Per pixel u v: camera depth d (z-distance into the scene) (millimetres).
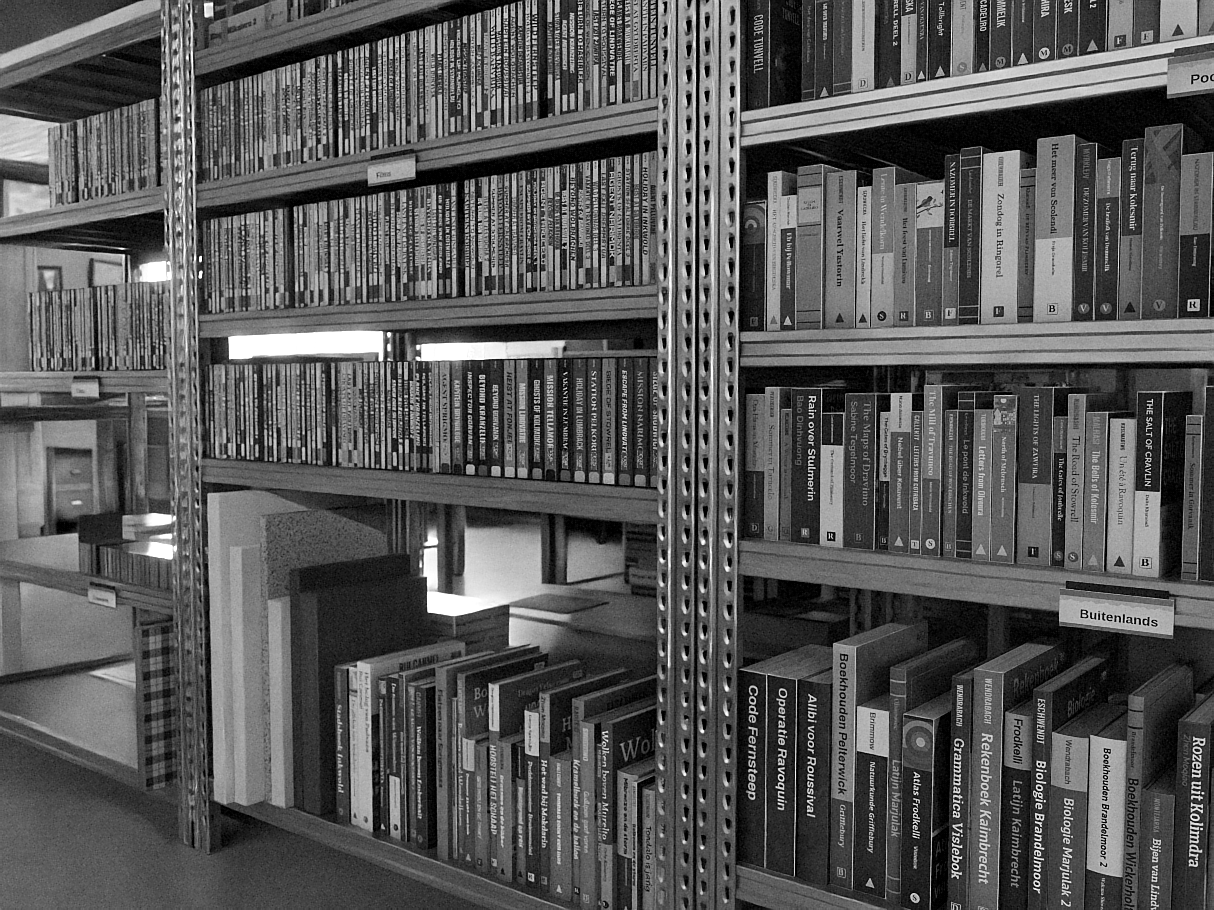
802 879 1581
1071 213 1328
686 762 1766
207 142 2364
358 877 2333
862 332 1473
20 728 2973
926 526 1451
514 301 1839
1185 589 1252
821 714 1552
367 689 2135
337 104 2125
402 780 2093
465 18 1897
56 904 2206
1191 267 1248
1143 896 1312
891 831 1506
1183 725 1280
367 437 2098
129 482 3659
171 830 2577
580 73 1757
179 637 2477
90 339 2690
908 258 1459
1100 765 1337
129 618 4909
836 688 1546
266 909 2189
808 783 1568
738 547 1602
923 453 1449
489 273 1892
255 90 2258
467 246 1920
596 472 1772
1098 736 1339
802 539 1564
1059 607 1333
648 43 1677
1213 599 1237
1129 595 1286
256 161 2266
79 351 2725
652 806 1748
